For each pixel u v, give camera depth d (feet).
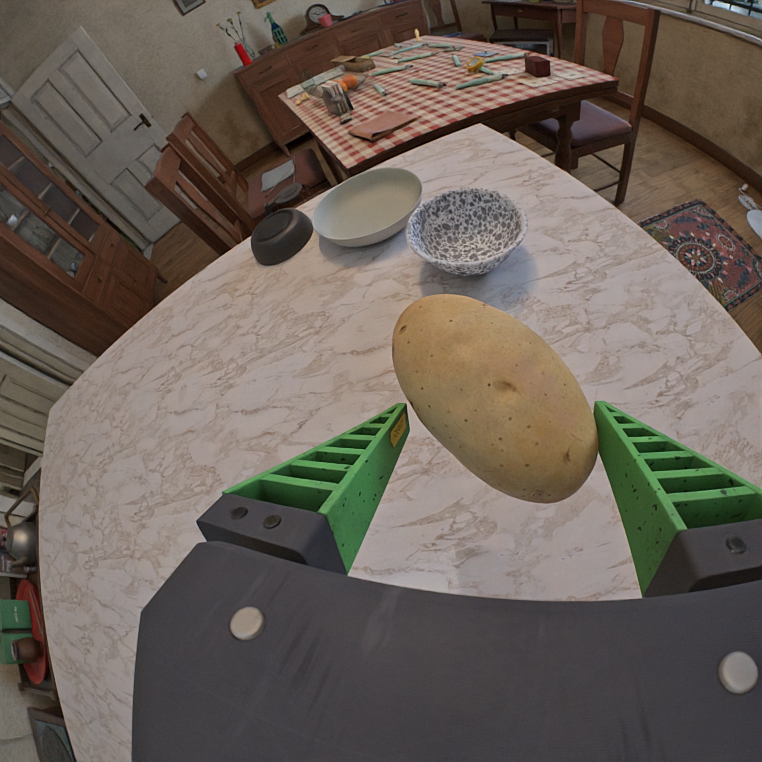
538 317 1.149
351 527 0.276
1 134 2.392
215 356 1.581
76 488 1.587
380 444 0.350
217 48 5.530
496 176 1.550
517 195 1.446
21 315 3.609
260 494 0.297
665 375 0.917
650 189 4.226
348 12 5.903
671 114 4.405
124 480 1.452
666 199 4.052
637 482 0.226
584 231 1.247
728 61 2.364
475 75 2.464
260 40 5.831
